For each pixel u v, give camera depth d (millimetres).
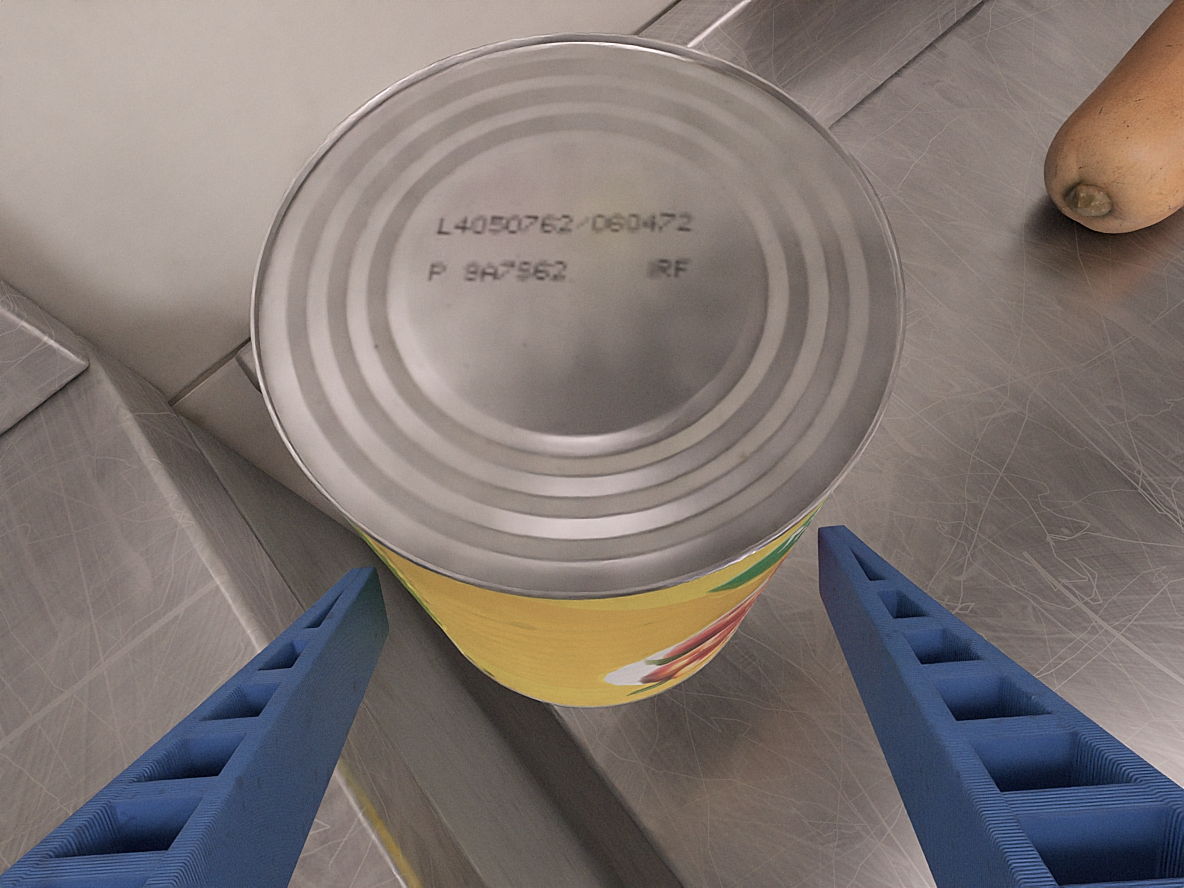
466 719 285
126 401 219
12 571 202
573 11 264
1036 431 297
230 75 211
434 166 111
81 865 79
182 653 185
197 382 270
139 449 208
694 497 95
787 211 109
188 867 78
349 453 97
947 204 337
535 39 119
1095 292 312
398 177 112
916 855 257
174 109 208
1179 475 282
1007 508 289
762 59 302
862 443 96
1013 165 338
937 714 87
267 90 220
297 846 101
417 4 230
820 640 286
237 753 93
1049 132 340
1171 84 283
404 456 97
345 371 101
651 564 92
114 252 223
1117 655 266
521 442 98
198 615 188
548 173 111
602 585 92
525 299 104
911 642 103
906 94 361
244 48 209
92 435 212
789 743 276
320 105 232
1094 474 288
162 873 77
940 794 84
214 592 189
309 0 211
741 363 101
